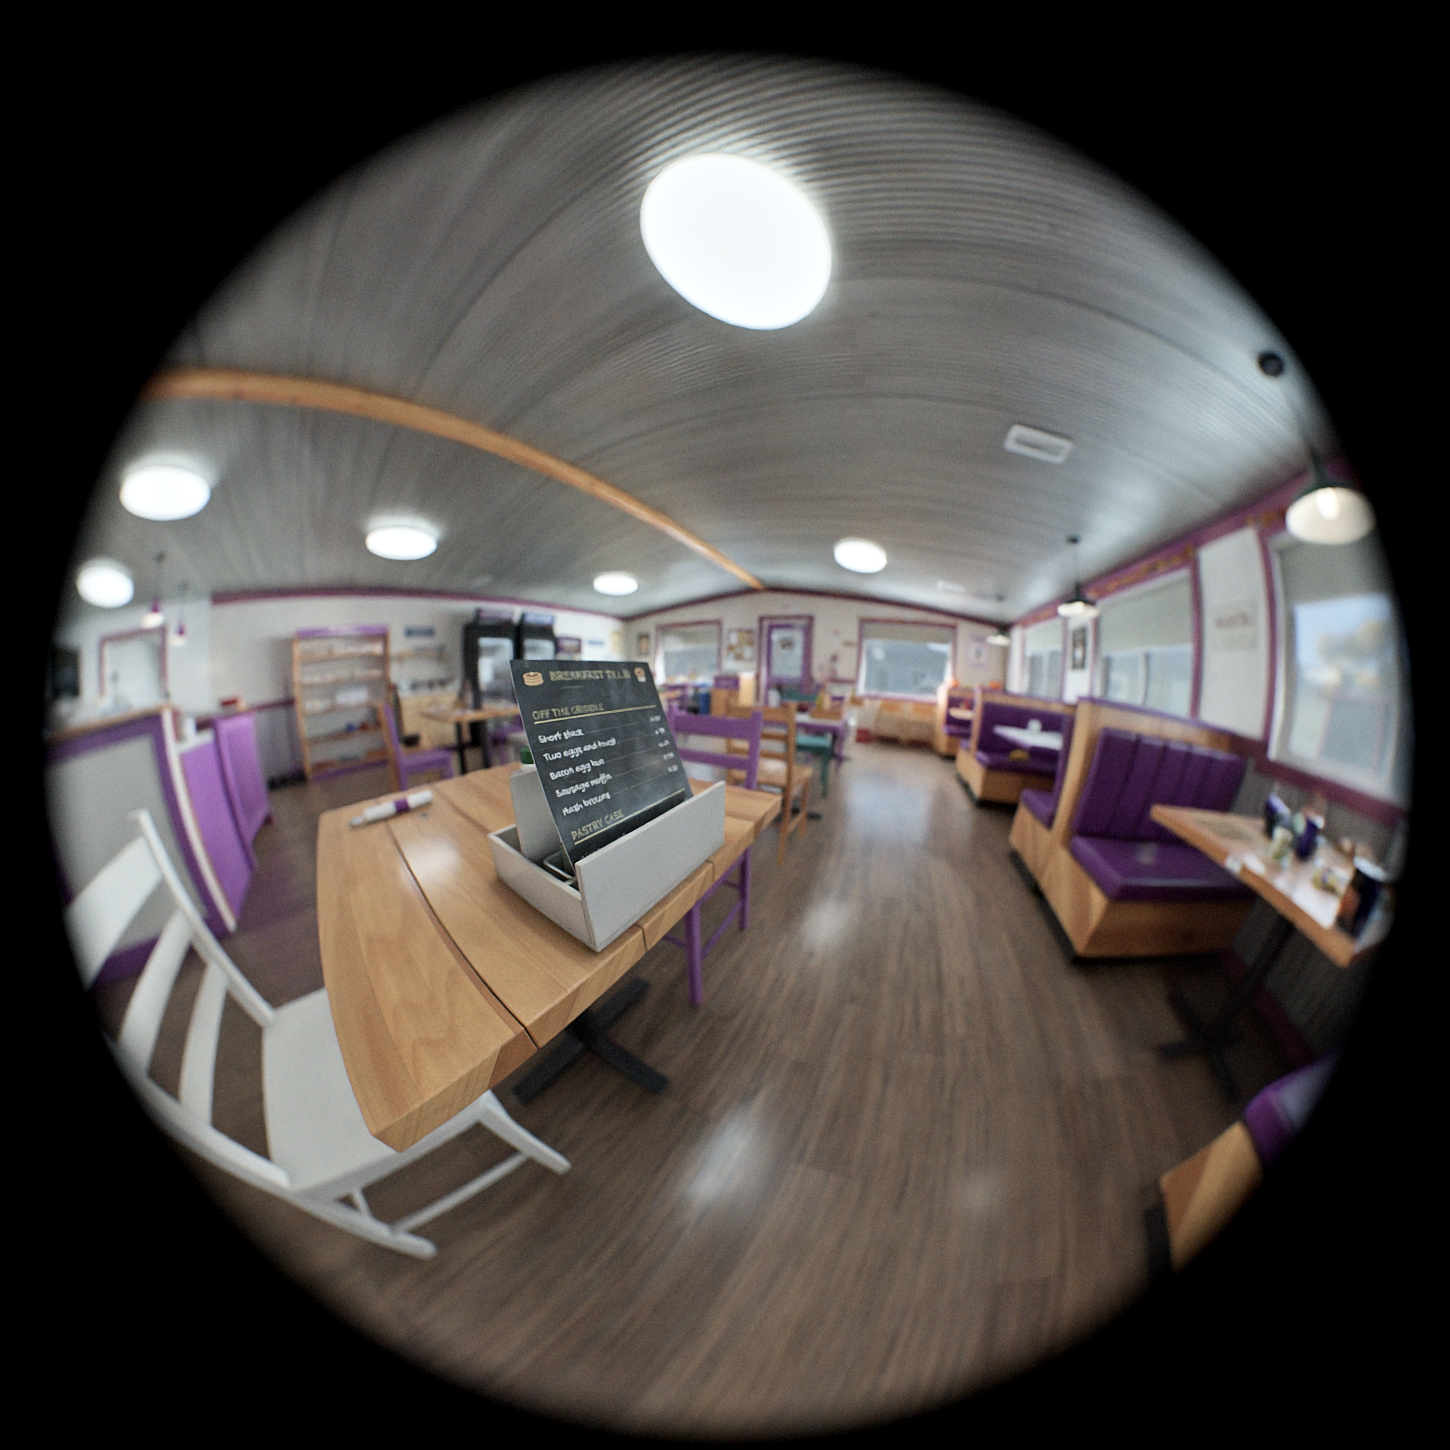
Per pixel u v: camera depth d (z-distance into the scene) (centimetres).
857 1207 23.9
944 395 80.0
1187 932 37.1
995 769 230.3
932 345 55.2
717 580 543.0
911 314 44.4
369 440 75.8
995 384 59.4
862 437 133.1
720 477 212.7
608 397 116.5
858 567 349.7
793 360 85.9
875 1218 20.3
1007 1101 37.0
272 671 149.1
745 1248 17.6
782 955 109.0
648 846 31.7
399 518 166.3
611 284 43.2
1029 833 138.2
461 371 66.3
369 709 286.4
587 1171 31.5
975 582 297.6
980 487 137.1
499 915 28.0
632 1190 29.3
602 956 25.5
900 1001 82.1
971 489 144.0
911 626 490.6
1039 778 211.9
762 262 33.6
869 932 118.0
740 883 116.8
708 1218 24.5
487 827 46.7
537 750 27.7
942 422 98.5
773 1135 45.0
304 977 39.4
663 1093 55.8
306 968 43.0
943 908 126.3
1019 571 223.5
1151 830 70.9
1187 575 57.6
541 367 82.9
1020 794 222.5
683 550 402.8
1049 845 113.8
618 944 27.3
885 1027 73.4
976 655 445.2
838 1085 57.2
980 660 443.4
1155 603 95.1
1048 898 102.4
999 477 119.0
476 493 185.2
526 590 447.5
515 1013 17.6
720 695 609.6
